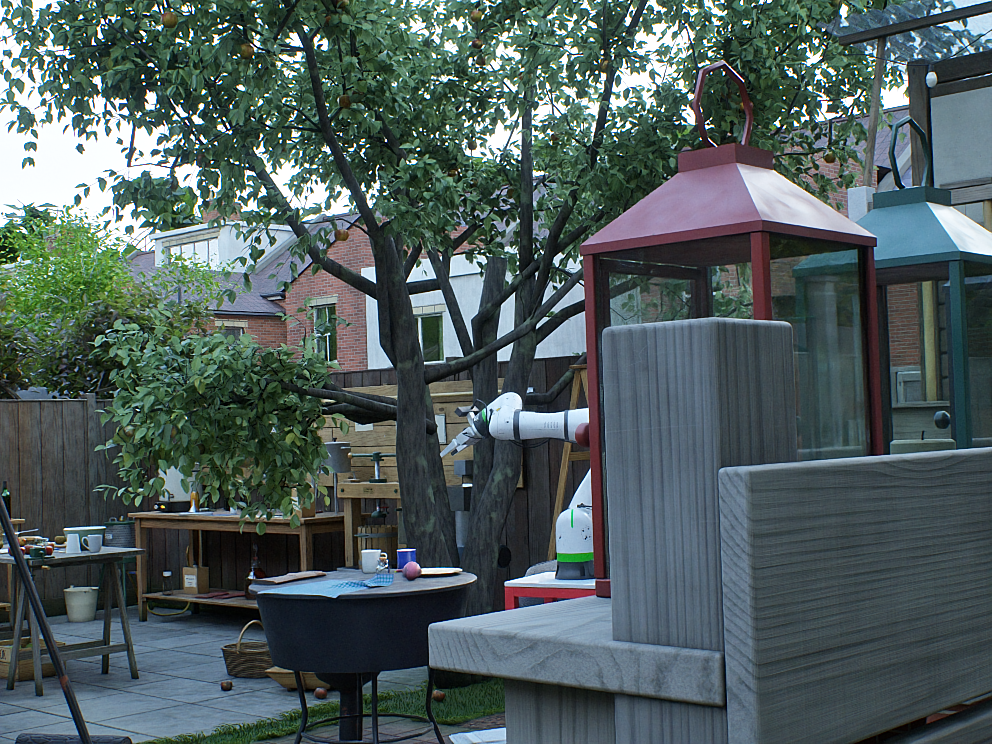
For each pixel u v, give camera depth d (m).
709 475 0.657
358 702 5.816
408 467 7.654
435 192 7.022
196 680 8.422
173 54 7.155
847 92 8.221
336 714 7.285
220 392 7.592
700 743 0.659
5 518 2.355
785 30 7.542
